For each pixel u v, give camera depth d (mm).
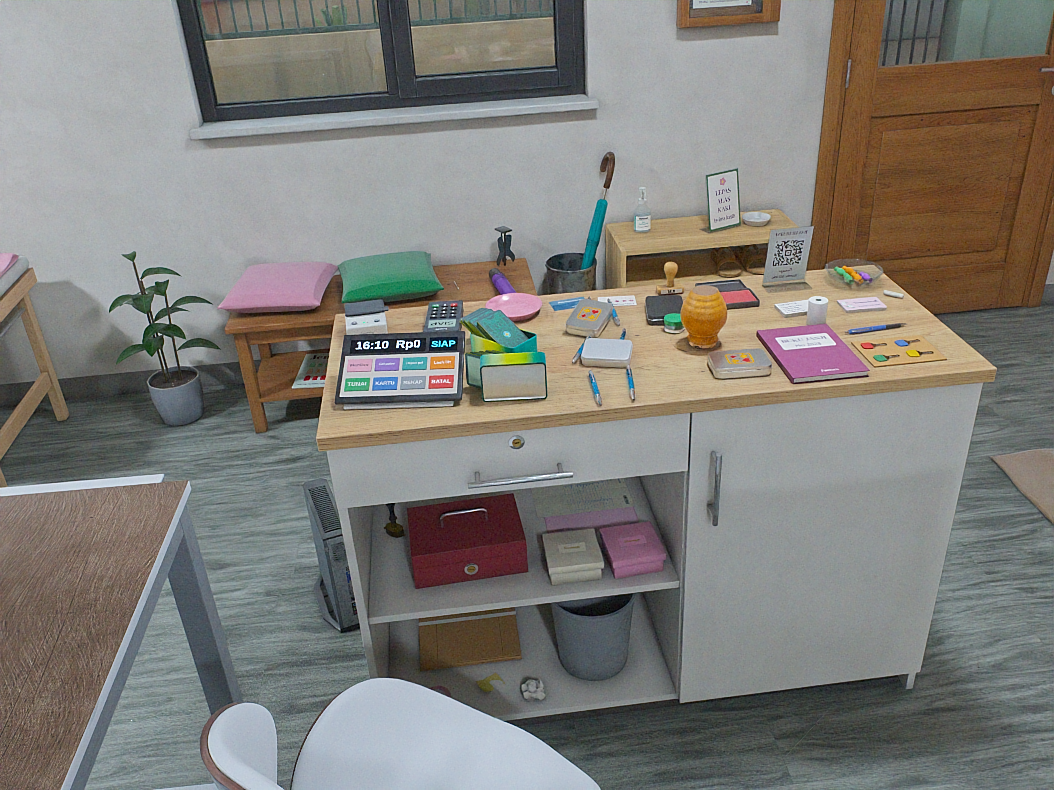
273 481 3190
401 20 3273
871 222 3815
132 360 3716
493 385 1764
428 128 3413
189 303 3629
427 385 1785
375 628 2096
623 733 2200
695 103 3486
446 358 1817
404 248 3625
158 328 3356
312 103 3394
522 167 3525
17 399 3739
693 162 3596
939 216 3838
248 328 3245
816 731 2179
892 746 2132
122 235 3470
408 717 1513
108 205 3411
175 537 1511
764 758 2121
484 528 2075
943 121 3648
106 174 3357
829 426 1841
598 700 2177
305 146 3392
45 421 3626
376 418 1747
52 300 3558
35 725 1124
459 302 2126
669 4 3304
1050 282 4049
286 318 3288
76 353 3674
